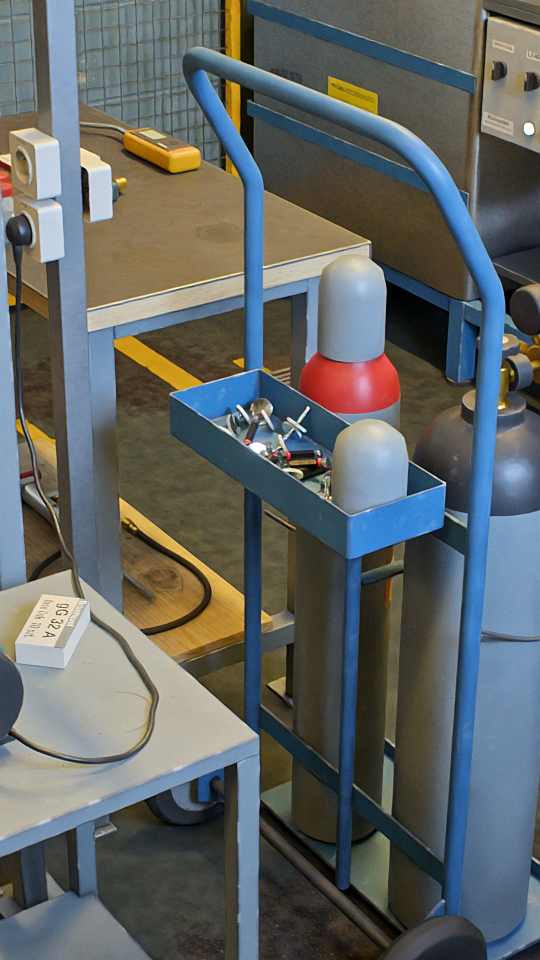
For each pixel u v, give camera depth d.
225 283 2.562
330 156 4.419
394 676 3.156
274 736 2.682
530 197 4.121
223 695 3.098
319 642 2.526
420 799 2.400
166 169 2.969
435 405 4.151
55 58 2.191
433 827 2.405
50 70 2.194
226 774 1.985
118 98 4.625
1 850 1.802
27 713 1.989
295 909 2.613
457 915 2.377
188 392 2.337
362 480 2.063
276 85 1.996
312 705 2.584
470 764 2.262
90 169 2.267
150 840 2.749
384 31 4.109
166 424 4.047
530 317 2.214
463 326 4.169
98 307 2.449
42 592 2.219
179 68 4.696
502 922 2.487
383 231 4.317
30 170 2.228
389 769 2.867
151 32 4.603
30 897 2.590
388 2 4.068
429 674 2.302
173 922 2.586
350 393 2.338
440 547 2.209
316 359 2.373
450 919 2.318
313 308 2.728
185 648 2.868
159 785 1.897
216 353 4.404
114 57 4.569
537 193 4.129
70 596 2.211
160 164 2.979
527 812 2.423
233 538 3.587
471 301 4.149
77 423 2.432
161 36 4.625
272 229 2.731
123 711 1.995
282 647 3.235
